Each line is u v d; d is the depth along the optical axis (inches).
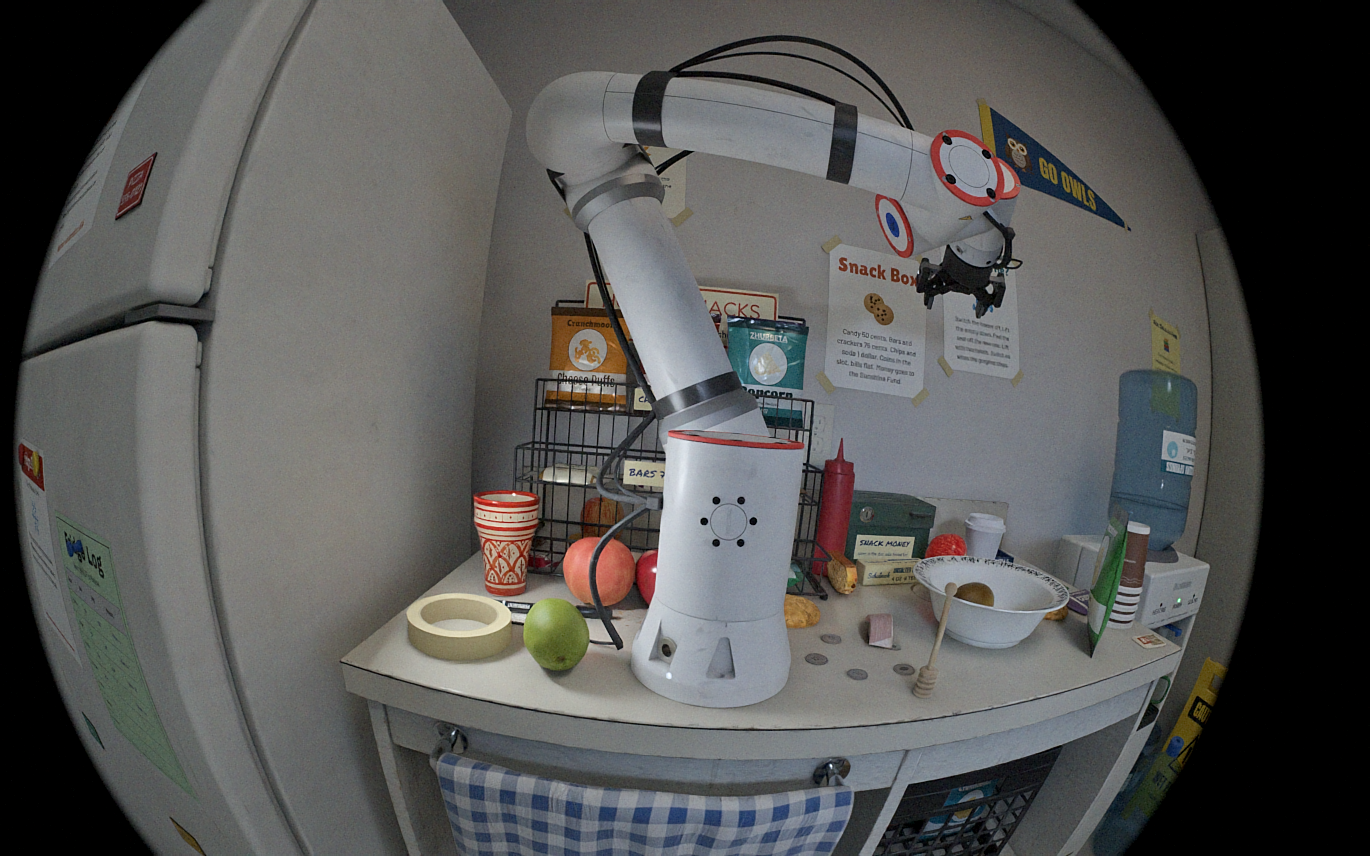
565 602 17.49
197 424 11.13
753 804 13.34
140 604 9.03
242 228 11.15
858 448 37.10
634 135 16.67
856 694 15.90
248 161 10.44
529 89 35.75
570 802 13.55
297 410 15.95
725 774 15.56
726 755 14.37
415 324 24.71
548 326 37.78
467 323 31.67
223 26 7.04
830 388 36.75
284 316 14.40
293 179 12.91
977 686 15.27
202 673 10.21
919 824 26.15
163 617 9.06
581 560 22.70
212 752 9.73
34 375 9.19
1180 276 31.13
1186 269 30.76
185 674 9.44
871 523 30.59
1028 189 33.14
